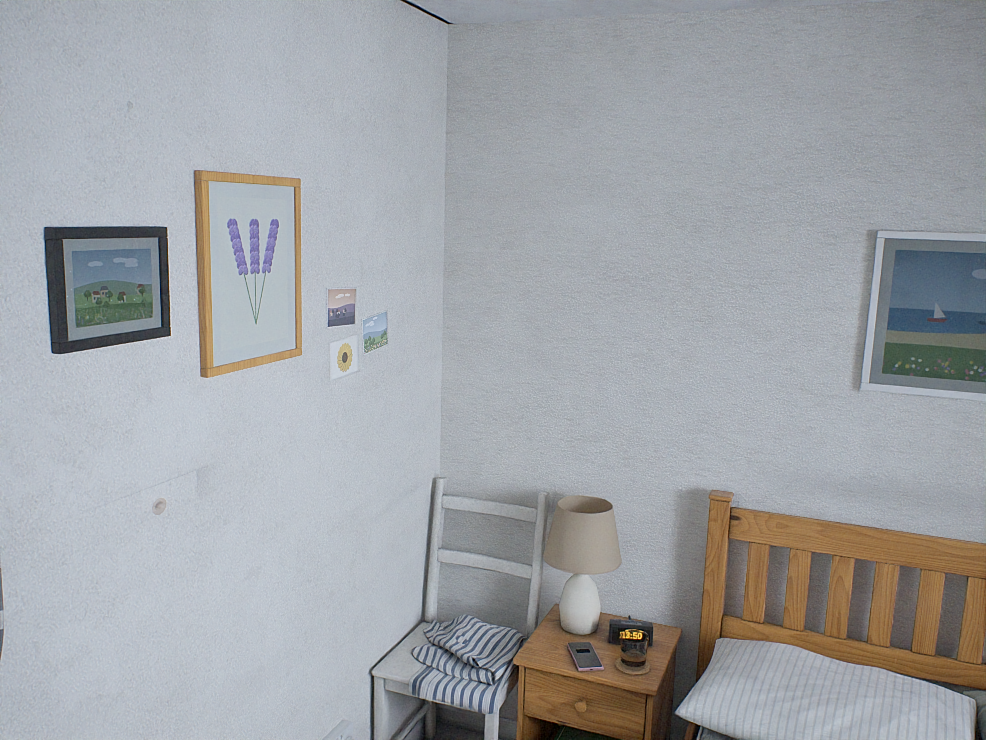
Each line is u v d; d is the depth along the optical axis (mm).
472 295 2827
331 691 2428
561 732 2741
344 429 2359
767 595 2629
